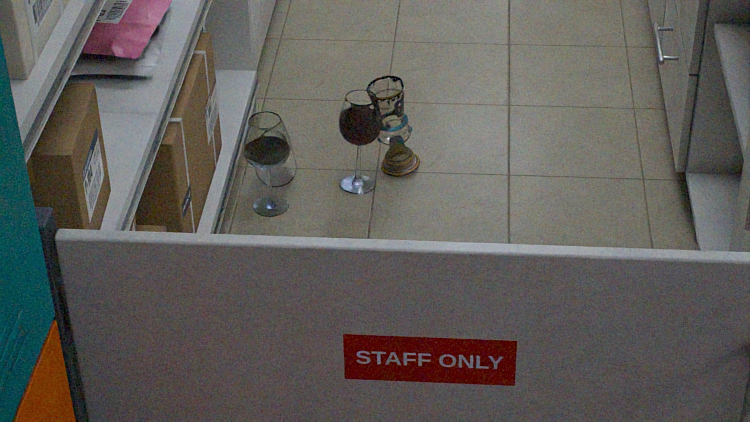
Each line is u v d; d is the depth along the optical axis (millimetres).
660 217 3080
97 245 1591
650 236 3026
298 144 3337
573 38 3723
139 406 1734
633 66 3601
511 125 3388
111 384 1716
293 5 3898
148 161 2407
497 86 3534
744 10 2781
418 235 3043
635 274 1555
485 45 3701
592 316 1595
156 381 1707
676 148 3041
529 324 1609
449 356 1646
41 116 1814
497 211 3108
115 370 1702
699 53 2864
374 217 3098
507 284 1578
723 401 1654
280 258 1581
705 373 1631
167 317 1646
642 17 3808
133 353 1683
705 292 1562
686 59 2938
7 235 1344
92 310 1648
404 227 3067
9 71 1823
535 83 3542
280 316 1631
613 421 1687
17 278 1377
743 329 1589
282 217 3104
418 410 1701
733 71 2650
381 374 1671
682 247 2993
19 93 1803
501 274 1570
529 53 3664
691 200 2938
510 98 3487
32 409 1438
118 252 1594
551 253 1551
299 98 3504
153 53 2601
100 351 1685
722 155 2980
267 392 1703
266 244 1574
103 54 2535
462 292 1589
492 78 3566
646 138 3332
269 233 3057
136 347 1677
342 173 3237
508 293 1585
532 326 1610
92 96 2153
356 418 1717
